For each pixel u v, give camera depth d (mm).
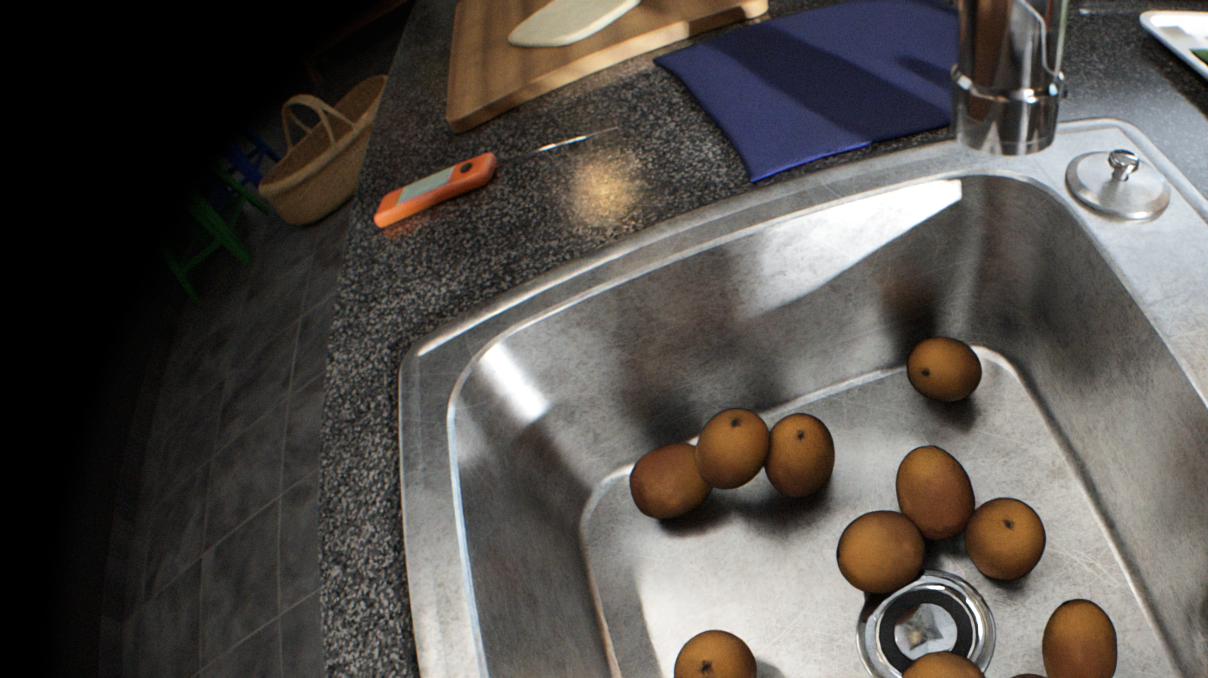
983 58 123
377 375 387
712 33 476
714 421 468
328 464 371
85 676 1141
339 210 1703
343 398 384
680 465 495
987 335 555
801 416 491
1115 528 522
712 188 413
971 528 487
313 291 1595
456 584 344
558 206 417
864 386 564
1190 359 369
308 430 1449
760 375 521
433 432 369
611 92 456
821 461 500
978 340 563
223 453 1458
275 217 1755
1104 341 434
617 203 414
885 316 513
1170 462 421
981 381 563
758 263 425
